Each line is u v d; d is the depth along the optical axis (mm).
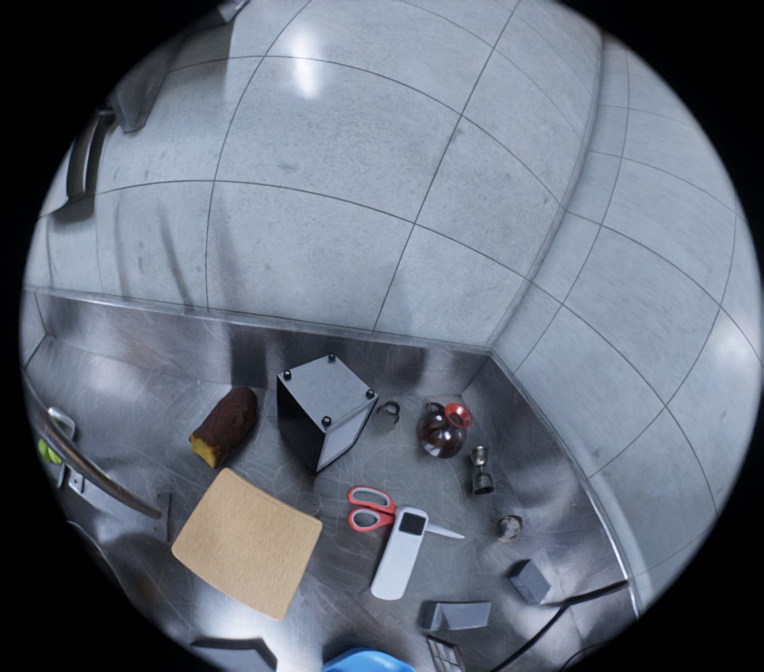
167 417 218
